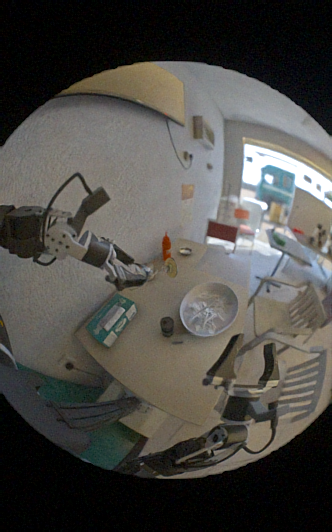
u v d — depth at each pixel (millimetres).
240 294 647
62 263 381
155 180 669
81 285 490
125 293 671
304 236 1628
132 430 293
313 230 1567
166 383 340
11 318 180
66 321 441
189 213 1283
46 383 212
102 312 489
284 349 656
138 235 735
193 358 413
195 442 71
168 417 562
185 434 409
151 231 833
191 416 232
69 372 454
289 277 1760
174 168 771
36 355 268
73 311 473
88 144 253
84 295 517
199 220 1662
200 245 1062
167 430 451
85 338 452
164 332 448
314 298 544
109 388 461
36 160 127
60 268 378
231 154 1833
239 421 70
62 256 157
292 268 1965
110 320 457
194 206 1346
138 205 642
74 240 157
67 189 293
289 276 1781
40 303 313
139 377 354
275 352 156
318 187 981
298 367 361
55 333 385
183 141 699
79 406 109
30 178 147
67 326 448
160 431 441
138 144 435
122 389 470
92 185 373
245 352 707
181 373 369
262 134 1091
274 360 145
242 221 2926
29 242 115
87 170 320
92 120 182
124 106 215
